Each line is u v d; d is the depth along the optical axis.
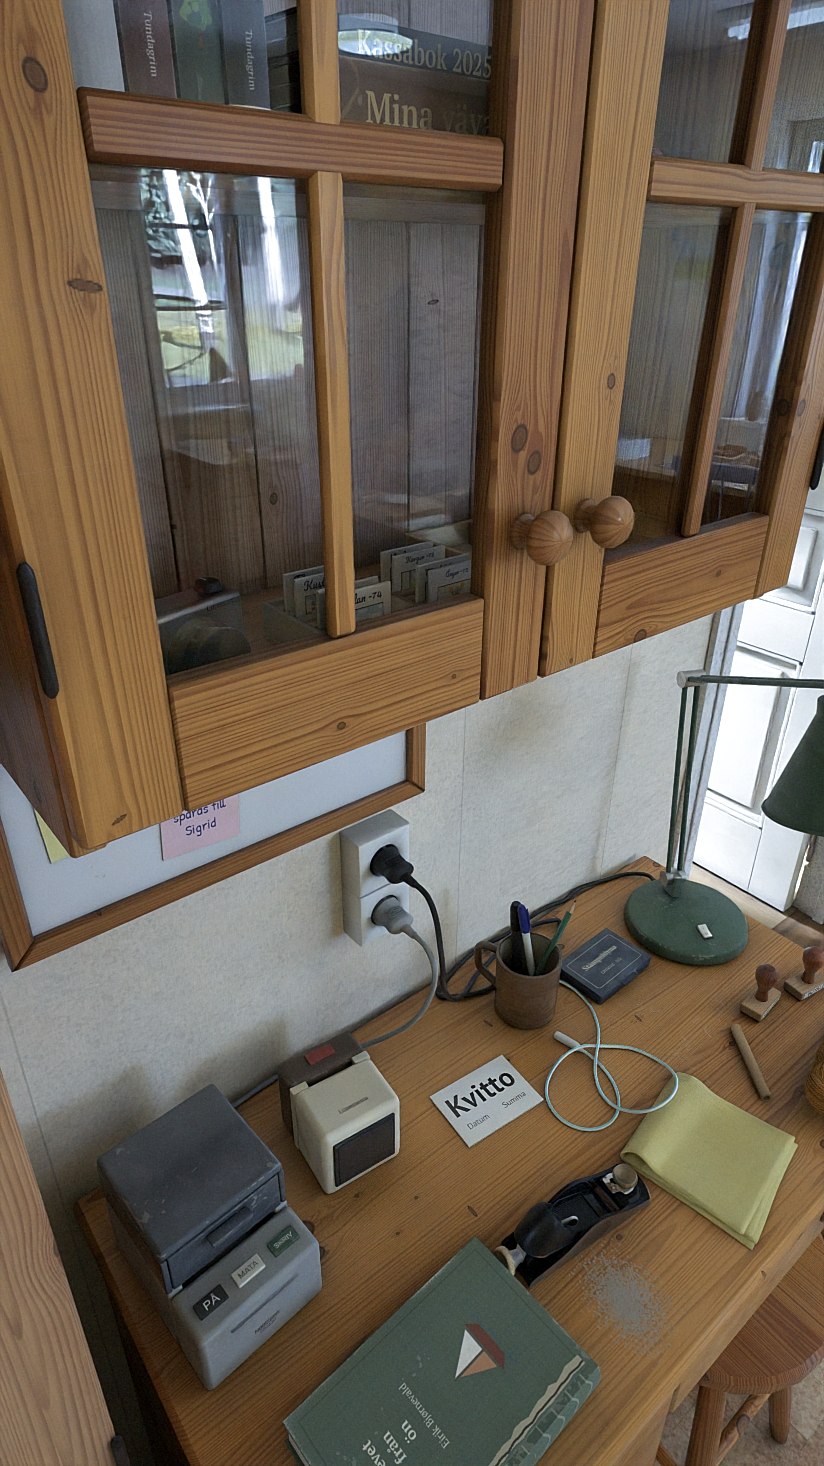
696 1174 0.878
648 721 1.242
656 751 1.290
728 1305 0.777
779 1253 0.821
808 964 1.083
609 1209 0.846
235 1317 0.698
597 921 1.224
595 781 1.212
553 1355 0.711
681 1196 0.864
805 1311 1.046
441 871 1.063
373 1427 0.668
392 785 0.916
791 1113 0.950
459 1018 1.065
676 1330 0.758
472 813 1.058
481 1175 0.883
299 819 0.850
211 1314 0.697
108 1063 0.837
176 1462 0.878
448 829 1.039
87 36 0.339
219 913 0.855
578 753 1.158
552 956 1.060
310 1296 0.768
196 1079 0.925
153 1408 0.909
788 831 2.250
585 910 1.245
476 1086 0.975
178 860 0.774
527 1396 0.686
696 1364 0.800
